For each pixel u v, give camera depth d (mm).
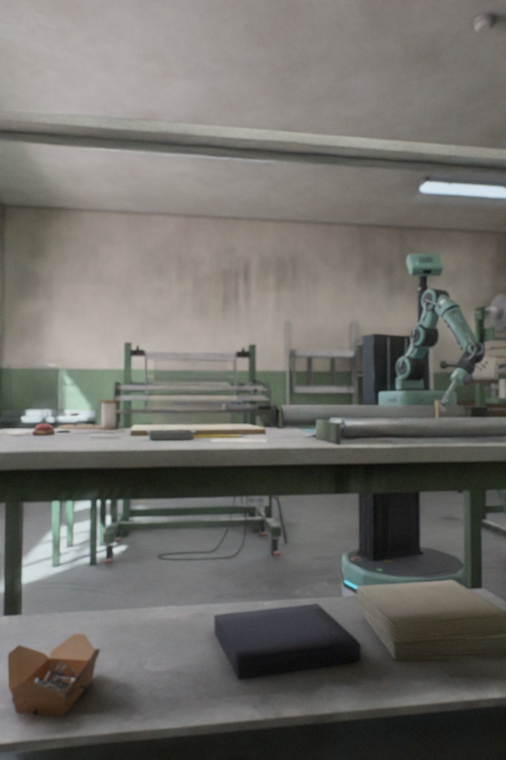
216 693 1375
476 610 1616
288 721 1274
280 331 6025
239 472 1278
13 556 1896
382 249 6242
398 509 2485
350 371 6139
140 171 4780
